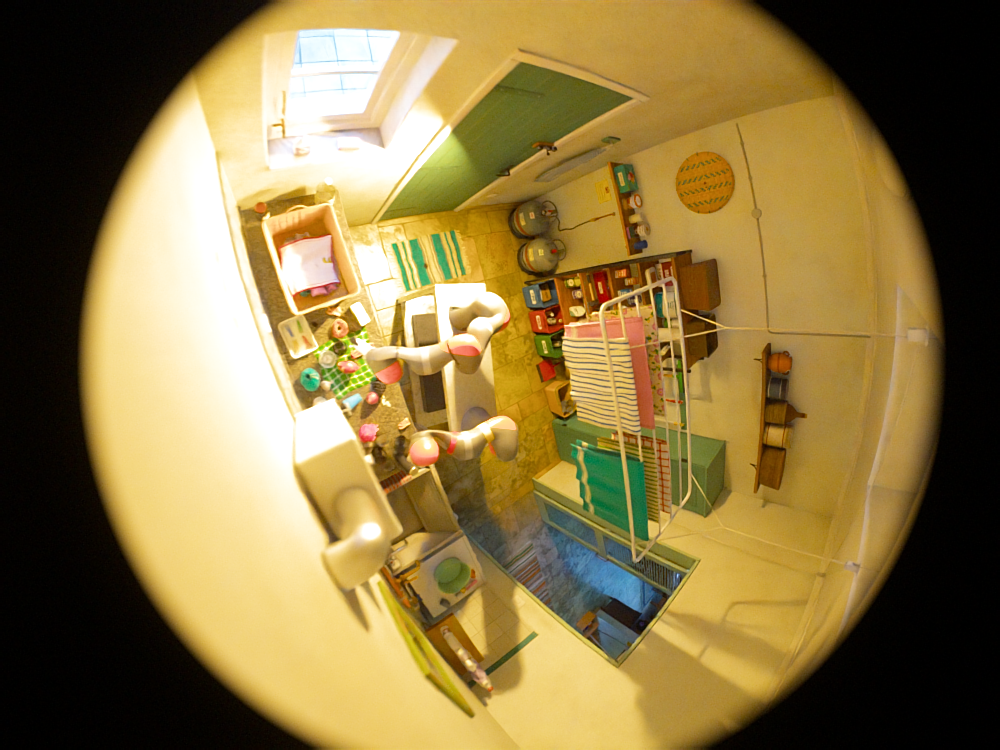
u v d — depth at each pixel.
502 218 3.333
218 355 0.424
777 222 1.725
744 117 1.581
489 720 1.113
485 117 1.302
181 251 0.340
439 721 0.441
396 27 0.597
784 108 1.347
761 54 0.825
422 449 1.339
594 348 1.200
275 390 0.927
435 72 0.867
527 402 3.724
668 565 2.370
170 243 0.296
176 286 0.299
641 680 1.421
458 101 1.100
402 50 0.844
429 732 0.341
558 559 4.315
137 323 0.180
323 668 0.229
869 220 1.207
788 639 1.239
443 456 3.121
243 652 0.133
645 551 1.346
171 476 0.169
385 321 2.696
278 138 1.052
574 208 3.038
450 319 2.076
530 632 1.971
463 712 0.737
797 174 1.488
